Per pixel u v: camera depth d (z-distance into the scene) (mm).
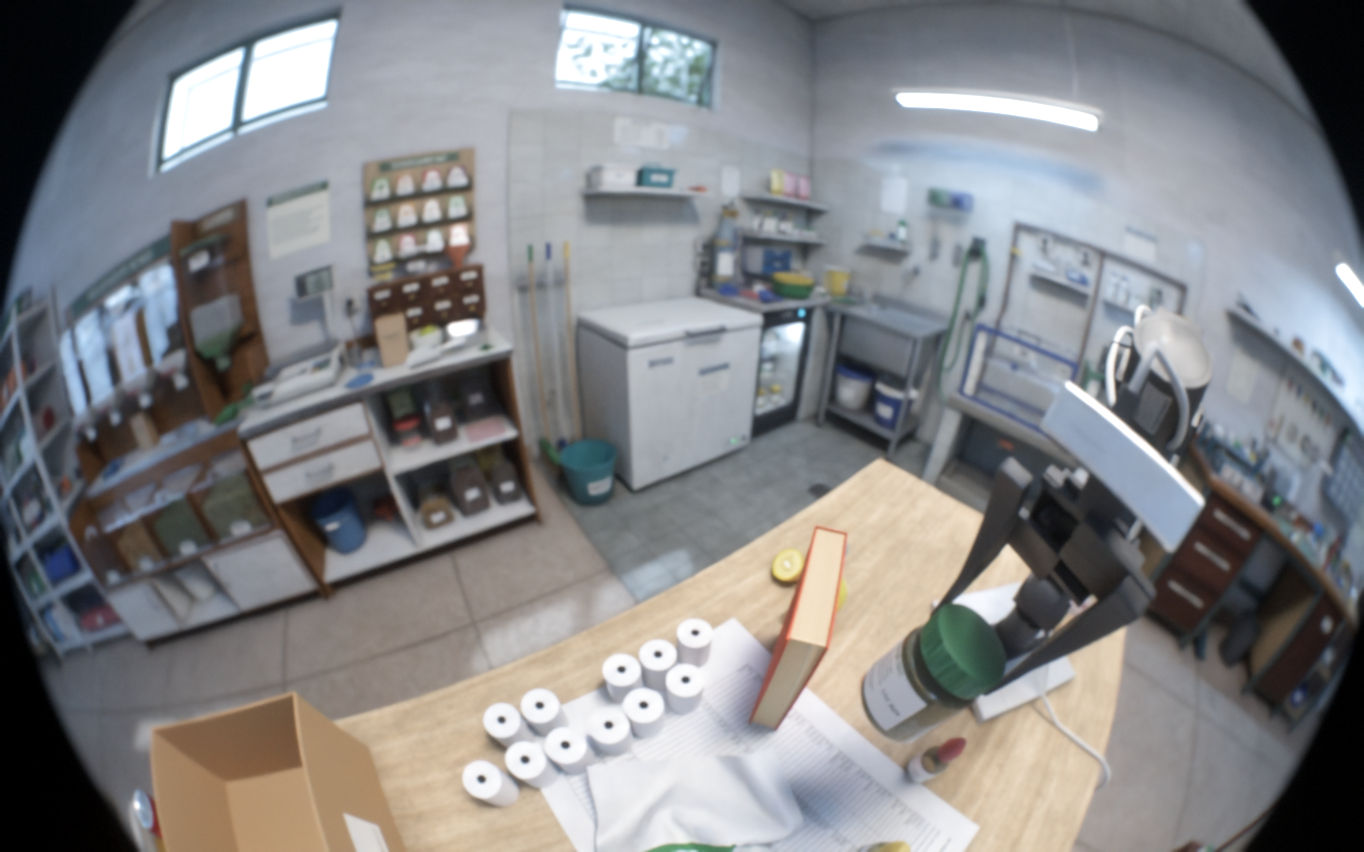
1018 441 2056
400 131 1141
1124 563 98
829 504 740
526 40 1239
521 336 2005
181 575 622
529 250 1690
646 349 1768
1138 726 525
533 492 1762
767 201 2633
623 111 1756
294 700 174
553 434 2373
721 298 2410
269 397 901
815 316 2543
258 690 649
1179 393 82
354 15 620
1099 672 307
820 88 2345
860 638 471
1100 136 958
